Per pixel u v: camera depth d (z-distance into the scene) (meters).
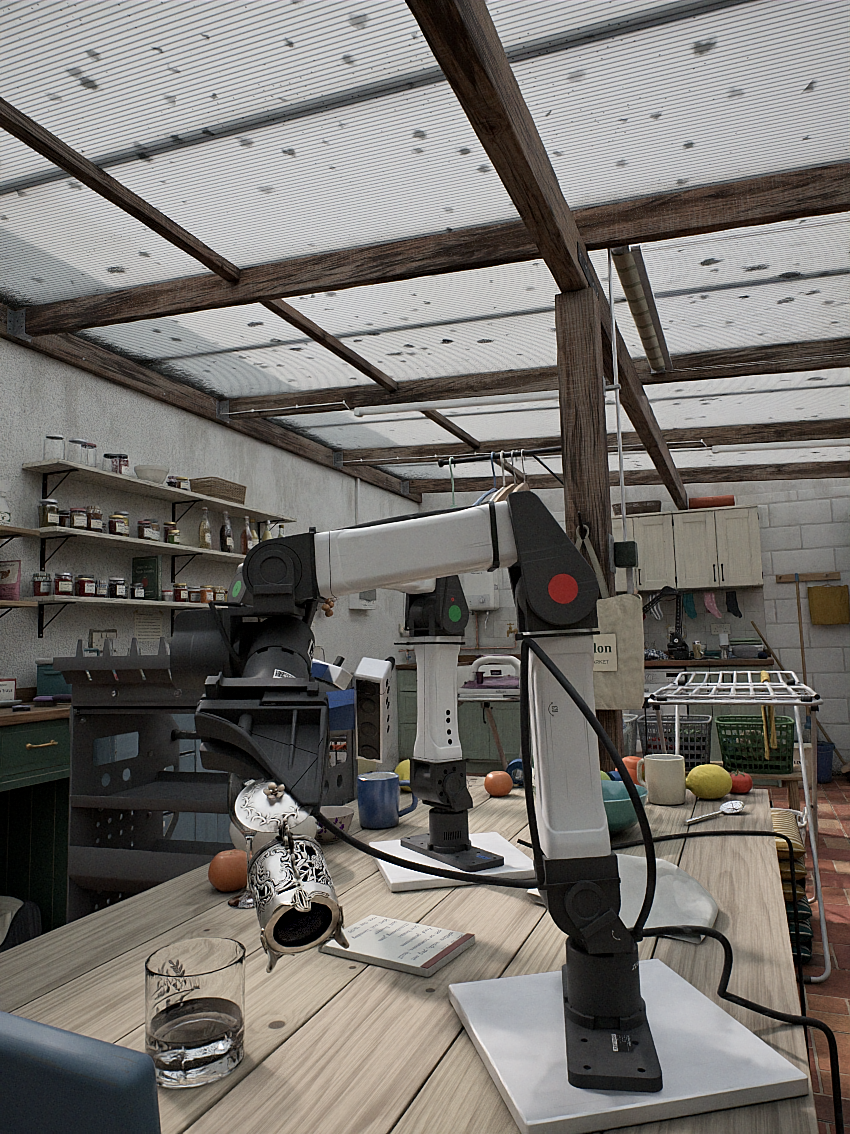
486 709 2.970
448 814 1.190
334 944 0.875
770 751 4.082
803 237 2.485
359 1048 0.667
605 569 2.189
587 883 0.642
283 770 0.561
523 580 0.672
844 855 3.793
